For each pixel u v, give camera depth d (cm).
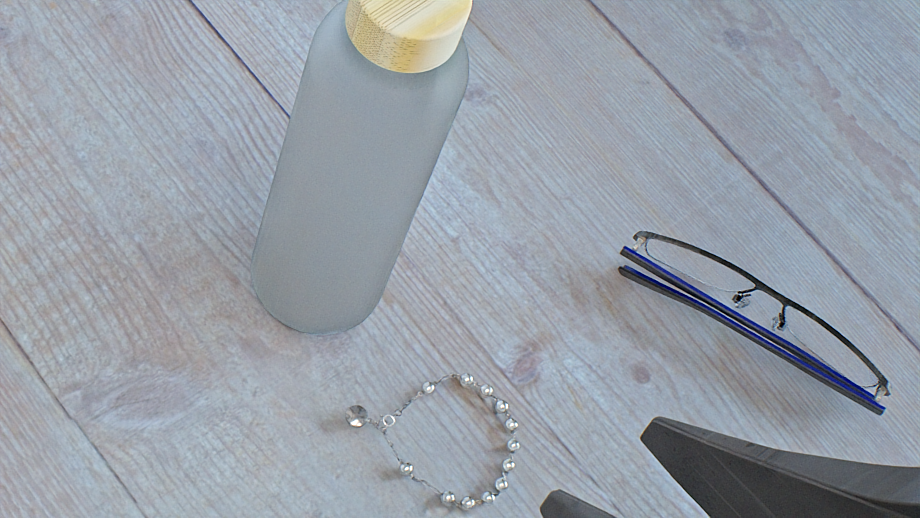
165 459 89.8
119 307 93.6
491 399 92.6
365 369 92.9
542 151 100.0
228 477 89.6
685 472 50.7
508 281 95.9
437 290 95.4
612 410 92.8
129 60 100.9
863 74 104.1
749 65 103.8
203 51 101.5
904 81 104.0
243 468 89.9
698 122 101.6
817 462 46.9
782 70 103.8
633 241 97.6
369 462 90.5
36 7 102.2
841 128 102.1
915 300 97.1
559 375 93.5
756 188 99.8
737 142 101.2
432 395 92.5
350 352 93.3
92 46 101.2
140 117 99.2
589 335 94.7
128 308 93.6
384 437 91.2
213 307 94.0
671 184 99.5
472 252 96.6
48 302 93.5
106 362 92.1
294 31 102.6
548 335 94.6
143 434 90.3
